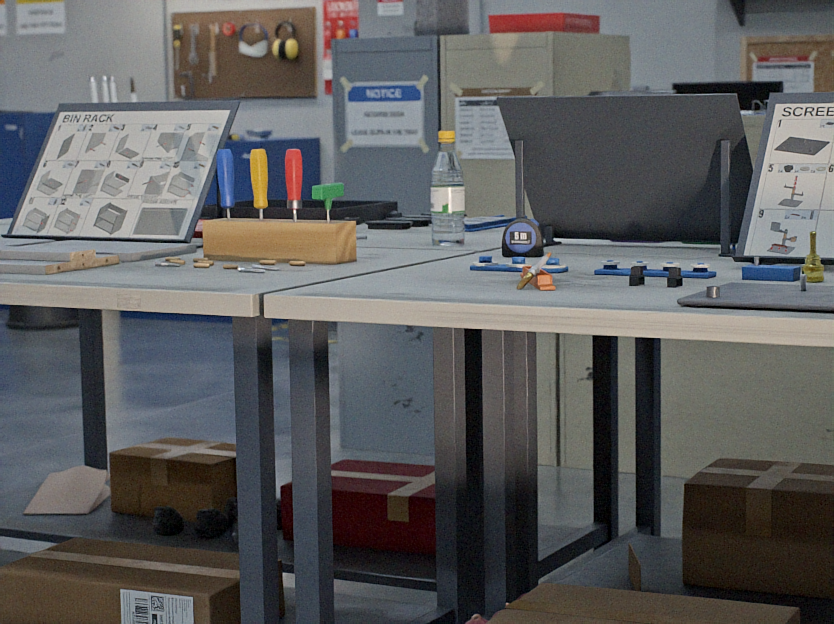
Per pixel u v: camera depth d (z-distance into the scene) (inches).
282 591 132.37
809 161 118.25
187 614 123.59
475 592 137.76
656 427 157.56
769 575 136.48
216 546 153.65
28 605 129.04
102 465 186.91
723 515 137.40
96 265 125.01
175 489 162.71
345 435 235.53
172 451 166.12
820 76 323.70
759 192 118.64
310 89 372.78
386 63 226.58
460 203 137.03
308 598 109.32
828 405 205.07
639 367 157.02
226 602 124.86
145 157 143.11
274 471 111.32
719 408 211.18
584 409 219.24
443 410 132.79
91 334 184.64
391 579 143.16
